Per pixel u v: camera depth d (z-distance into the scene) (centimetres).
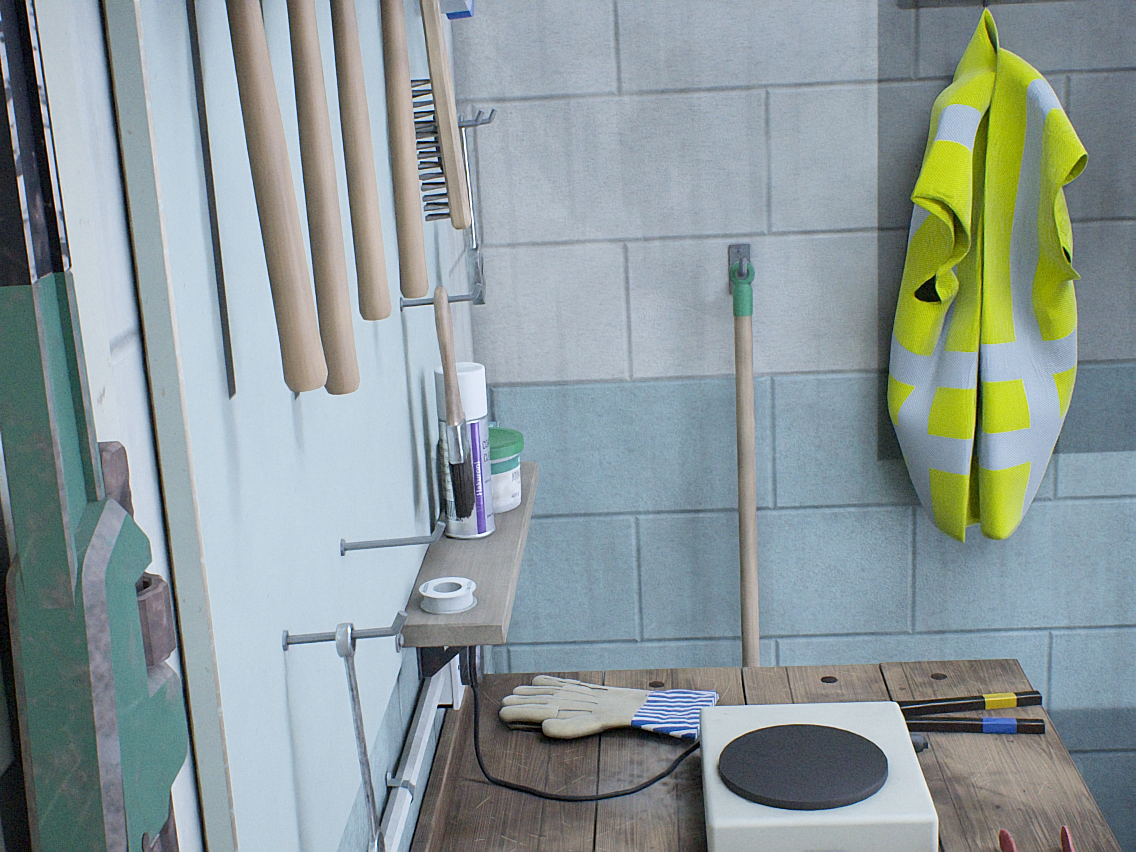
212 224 89.2
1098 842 164.0
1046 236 208.9
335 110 125.9
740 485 230.4
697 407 233.7
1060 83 219.5
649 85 221.8
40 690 56.0
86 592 55.7
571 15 219.8
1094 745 245.2
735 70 220.8
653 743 189.8
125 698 57.5
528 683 207.7
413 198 135.2
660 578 241.0
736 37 219.6
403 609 149.9
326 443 117.9
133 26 78.1
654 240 227.5
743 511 231.2
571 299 230.2
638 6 219.1
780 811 158.1
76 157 68.5
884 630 241.7
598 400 234.0
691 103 222.2
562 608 242.9
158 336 82.1
